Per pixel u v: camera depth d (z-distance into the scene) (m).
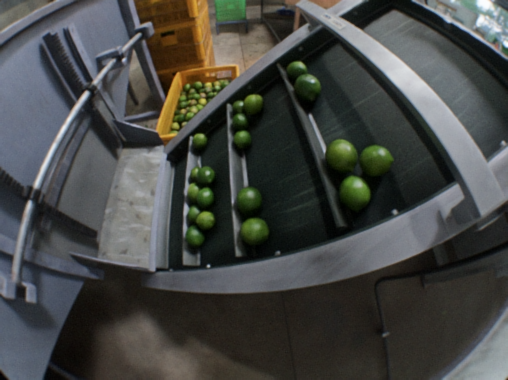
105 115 0.534
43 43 0.235
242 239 0.358
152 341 0.515
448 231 0.134
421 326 0.476
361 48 0.219
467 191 0.094
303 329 0.582
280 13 2.416
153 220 0.584
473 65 0.181
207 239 0.467
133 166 0.614
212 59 1.513
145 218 0.522
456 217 0.128
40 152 0.269
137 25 0.660
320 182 0.331
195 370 0.451
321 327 0.580
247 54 1.951
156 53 1.047
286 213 0.351
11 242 0.136
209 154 0.624
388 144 0.271
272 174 0.414
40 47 0.229
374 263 0.181
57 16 0.252
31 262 0.178
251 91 0.580
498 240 0.274
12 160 0.184
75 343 0.383
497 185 0.072
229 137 0.504
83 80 0.423
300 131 0.409
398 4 0.324
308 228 0.310
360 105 0.332
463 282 0.542
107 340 0.462
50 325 0.143
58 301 0.204
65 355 0.300
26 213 0.169
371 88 0.327
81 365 0.304
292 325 0.597
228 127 0.525
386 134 0.278
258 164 0.454
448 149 0.114
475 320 0.352
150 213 0.537
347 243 0.214
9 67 0.151
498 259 0.251
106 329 0.499
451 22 0.195
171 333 0.555
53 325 0.151
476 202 0.084
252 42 2.179
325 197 0.313
